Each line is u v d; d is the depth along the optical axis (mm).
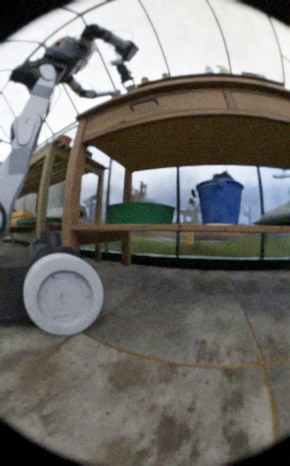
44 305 247
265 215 663
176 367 211
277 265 847
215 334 308
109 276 813
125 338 302
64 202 596
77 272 303
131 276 838
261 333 268
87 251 1349
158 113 470
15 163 314
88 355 223
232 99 376
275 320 303
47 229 724
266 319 323
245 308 418
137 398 135
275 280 636
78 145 582
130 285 690
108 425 71
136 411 107
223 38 420
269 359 172
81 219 1056
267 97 324
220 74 690
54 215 1049
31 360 150
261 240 895
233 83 347
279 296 447
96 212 1186
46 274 249
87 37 230
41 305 242
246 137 523
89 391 131
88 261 1175
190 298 547
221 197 546
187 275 872
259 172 888
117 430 64
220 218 559
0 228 296
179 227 443
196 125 508
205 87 405
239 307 432
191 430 66
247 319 354
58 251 324
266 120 357
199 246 1039
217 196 552
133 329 344
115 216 619
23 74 196
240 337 276
